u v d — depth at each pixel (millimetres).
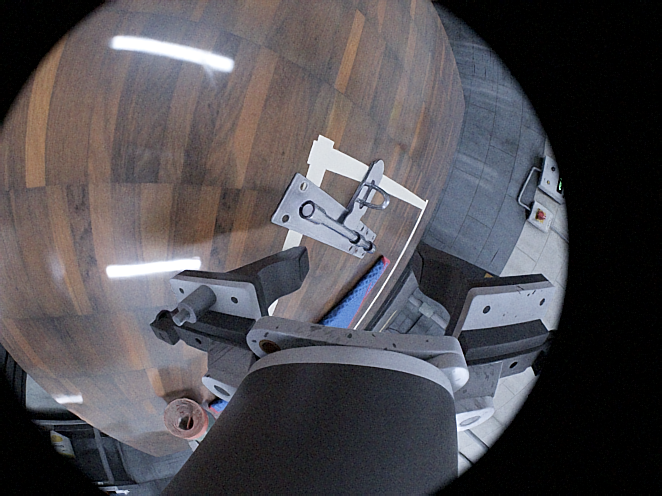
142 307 120
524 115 370
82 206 71
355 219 199
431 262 82
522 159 489
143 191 88
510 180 597
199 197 108
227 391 50
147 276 112
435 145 261
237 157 107
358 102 129
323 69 100
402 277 658
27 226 53
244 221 134
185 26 51
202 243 124
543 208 401
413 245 461
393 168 208
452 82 205
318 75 101
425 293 89
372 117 146
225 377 50
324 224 162
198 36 58
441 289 78
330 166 150
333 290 276
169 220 104
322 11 71
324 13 72
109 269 94
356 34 90
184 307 65
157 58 56
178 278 83
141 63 53
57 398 95
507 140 545
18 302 57
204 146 94
